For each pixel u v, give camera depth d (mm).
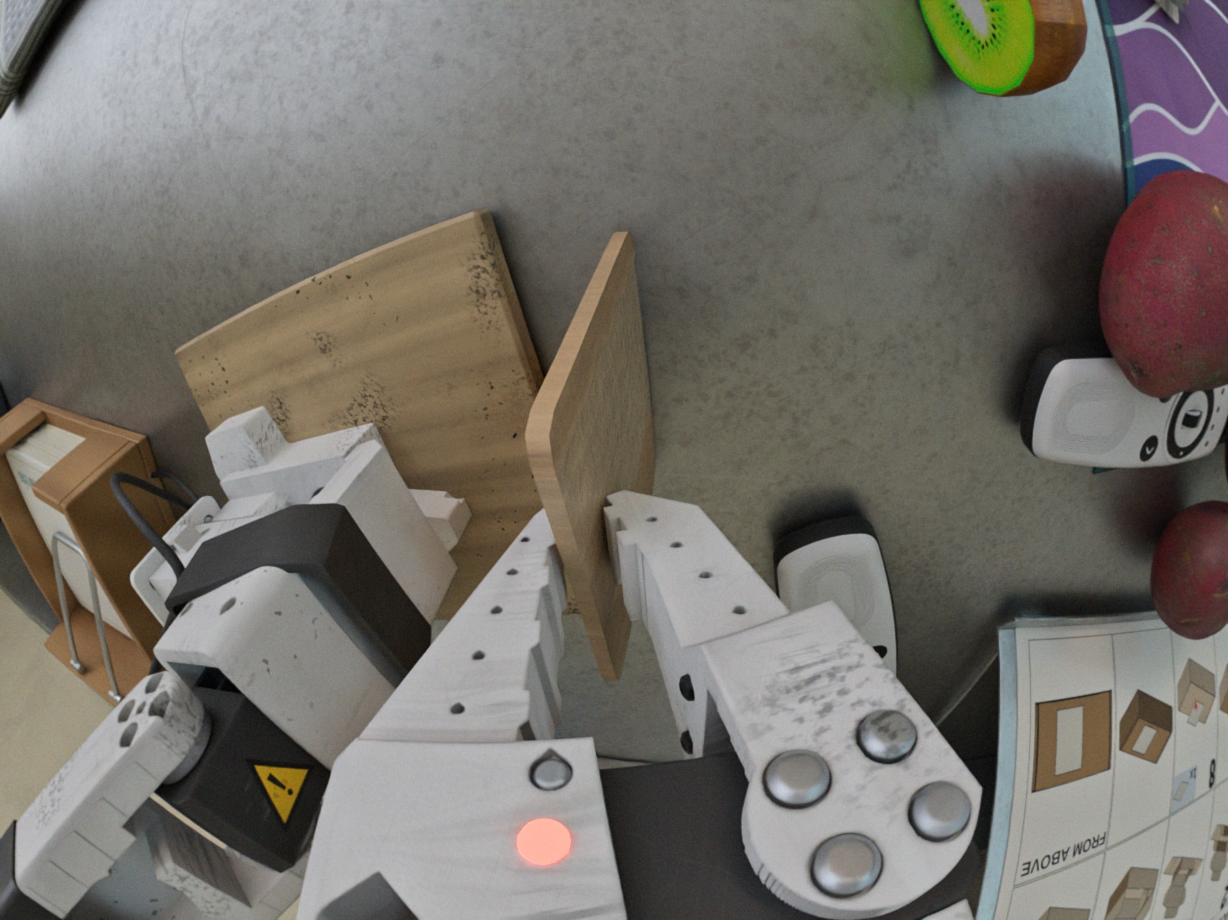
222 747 69
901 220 132
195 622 82
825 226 138
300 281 166
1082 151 103
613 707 270
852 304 149
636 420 145
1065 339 138
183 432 213
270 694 80
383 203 150
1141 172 96
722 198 139
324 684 94
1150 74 74
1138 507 164
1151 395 101
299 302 156
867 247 139
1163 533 159
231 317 163
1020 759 168
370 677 108
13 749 183
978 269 134
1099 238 116
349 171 144
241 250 161
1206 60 54
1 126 117
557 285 159
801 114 122
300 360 167
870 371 159
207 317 178
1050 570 189
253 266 165
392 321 156
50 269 171
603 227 148
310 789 84
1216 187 58
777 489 186
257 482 171
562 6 113
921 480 176
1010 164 114
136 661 271
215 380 177
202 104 130
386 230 154
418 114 134
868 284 144
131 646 280
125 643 279
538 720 66
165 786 60
